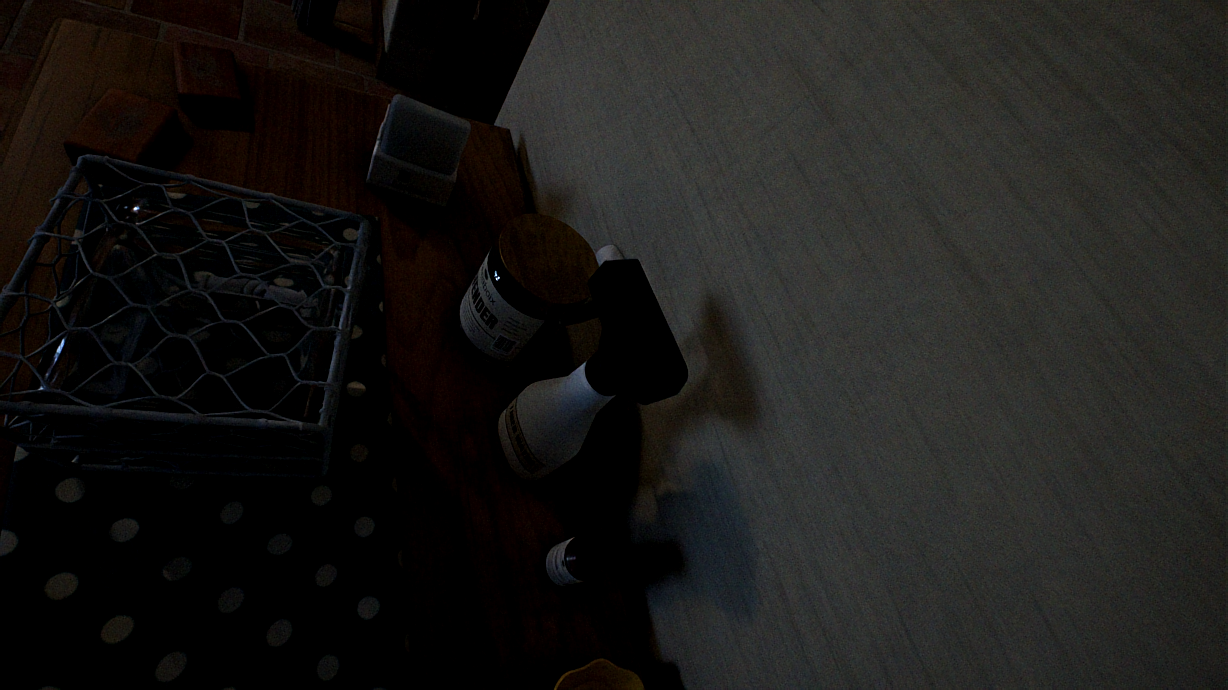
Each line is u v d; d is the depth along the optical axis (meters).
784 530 0.309
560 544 0.373
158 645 0.252
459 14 2.120
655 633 0.404
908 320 0.254
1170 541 0.175
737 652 0.335
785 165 0.320
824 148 0.297
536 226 0.404
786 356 0.314
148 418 0.196
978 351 0.228
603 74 0.503
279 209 0.415
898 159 0.261
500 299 0.384
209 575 0.277
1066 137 0.204
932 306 0.245
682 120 0.402
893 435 0.258
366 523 0.332
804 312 0.304
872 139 0.273
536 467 0.381
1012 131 0.220
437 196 0.501
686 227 0.394
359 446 0.355
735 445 0.344
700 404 0.373
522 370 0.463
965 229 0.235
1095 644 0.190
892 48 0.266
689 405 0.383
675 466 0.393
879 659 0.258
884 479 0.261
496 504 0.387
